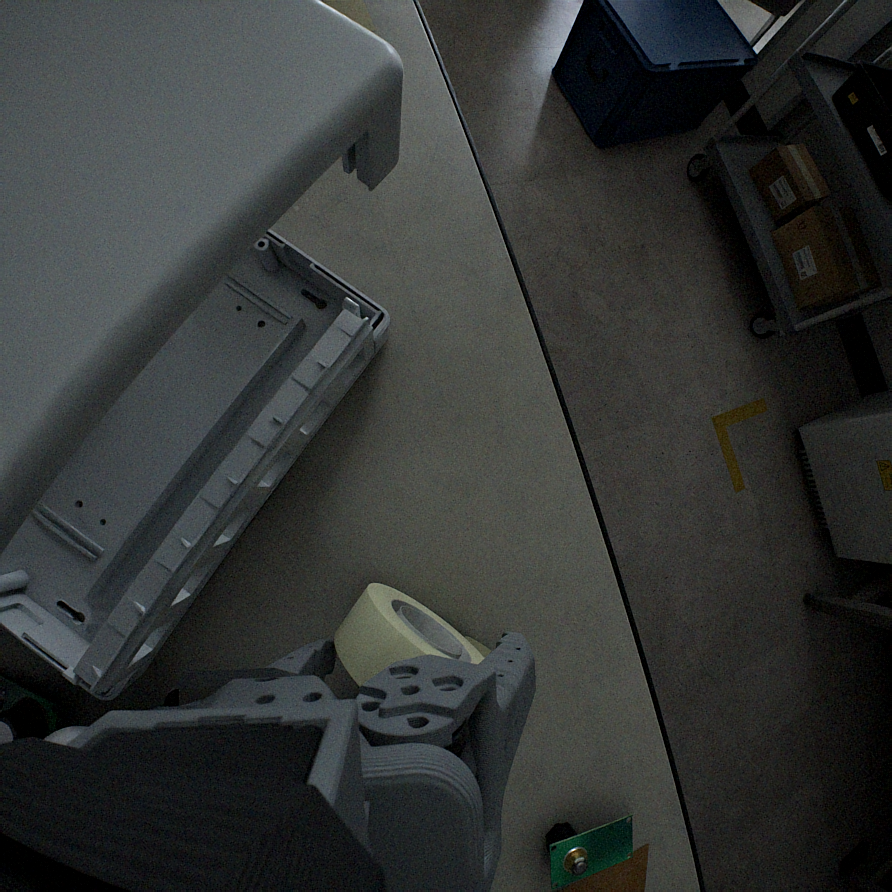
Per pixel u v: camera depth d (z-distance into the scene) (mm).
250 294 159
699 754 1113
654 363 1264
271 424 125
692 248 1371
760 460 1304
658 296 1306
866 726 1269
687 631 1159
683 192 1404
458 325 179
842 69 997
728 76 1212
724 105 1545
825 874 1155
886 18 893
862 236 1155
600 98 1239
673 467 1225
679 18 1115
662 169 1400
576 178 1307
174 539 114
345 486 159
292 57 51
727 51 1140
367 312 157
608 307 1257
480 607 163
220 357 153
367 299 152
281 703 60
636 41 1032
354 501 159
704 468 1249
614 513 1161
